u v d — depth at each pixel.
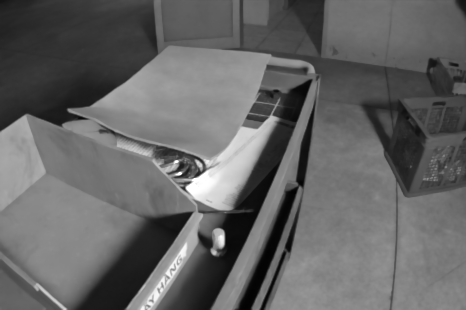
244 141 0.590
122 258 0.350
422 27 2.564
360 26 2.813
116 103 0.669
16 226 0.373
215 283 0.325
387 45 2.772
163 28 3.149
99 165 0.406
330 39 2.978
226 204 0.447
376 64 2.884
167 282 0.311
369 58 2.891
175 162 0.486
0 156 0.399
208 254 0.367
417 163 1.306
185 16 3.131
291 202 0.859
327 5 2.860
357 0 2.732
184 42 3.223
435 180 1.330
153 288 0.266
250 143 0.583
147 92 0.739
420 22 2.556
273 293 0.846
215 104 0.706
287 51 3.244
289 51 3.243
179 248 0.314
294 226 0.962
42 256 0.333
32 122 0.443
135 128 0.578
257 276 0.641
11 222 0.378
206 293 0.312
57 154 0.446
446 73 2.078
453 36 2.454
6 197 0.407
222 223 0.415
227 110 0.681
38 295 0.225
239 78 0.771
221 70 0.800
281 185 0.440
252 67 0.788
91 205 0.434
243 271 0.307
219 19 3.188
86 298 0.287
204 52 0.867
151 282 0.271
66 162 0.443
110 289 0.304
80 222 0.400
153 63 0.830
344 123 2.021
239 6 3.199
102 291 0.300
